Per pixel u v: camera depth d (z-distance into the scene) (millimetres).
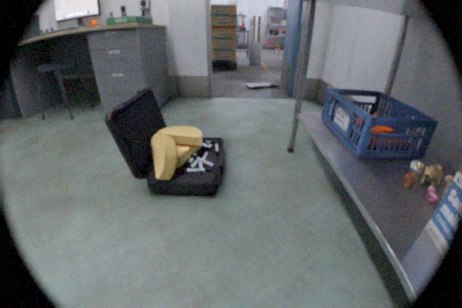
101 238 725
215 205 895
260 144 1386
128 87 1617
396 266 390
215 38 3802
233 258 682
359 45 1457
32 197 879
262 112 1936
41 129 1565
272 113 1916
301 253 698
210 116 1826
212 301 559
